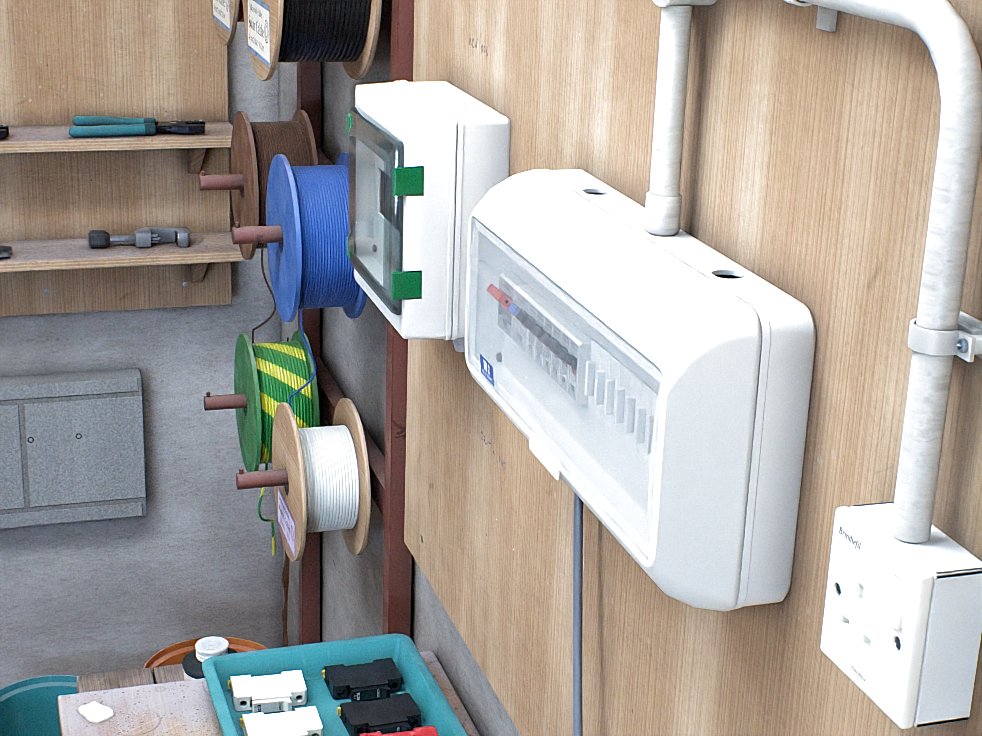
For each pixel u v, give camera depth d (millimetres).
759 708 1059
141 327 2864
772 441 967
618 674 1300
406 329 1503
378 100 1544
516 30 1438
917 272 847
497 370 1317
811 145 946
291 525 2144
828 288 938
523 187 1250
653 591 1219
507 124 1467
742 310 946
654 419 958
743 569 989
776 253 996
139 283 2794
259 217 2261
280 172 2028
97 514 2893
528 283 1161
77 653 3025
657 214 1096
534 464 1468
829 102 923
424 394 1823
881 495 896
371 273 1580
